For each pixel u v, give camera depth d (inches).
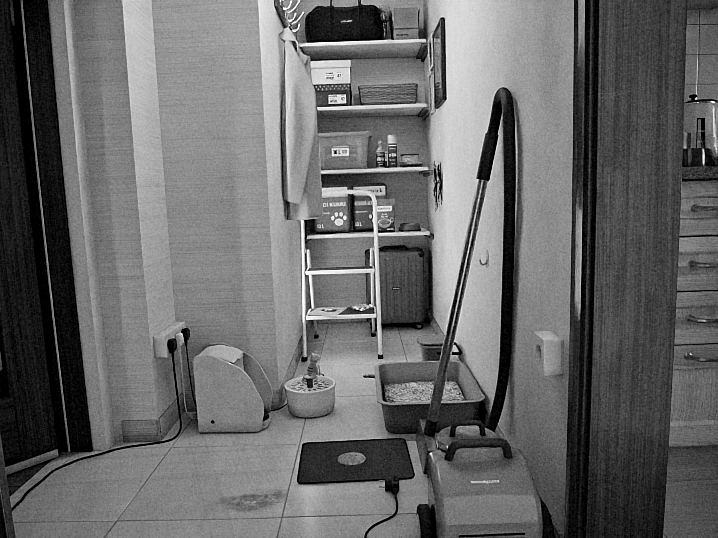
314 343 129.37
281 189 100.33
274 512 60.49
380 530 56.60
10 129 68.31
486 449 52.60
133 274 76.18
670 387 42.48
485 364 80.21
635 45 38.98
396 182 143.74
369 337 133.06
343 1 137.55
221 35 82.36
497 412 66.89
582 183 41.52
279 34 101.47
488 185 74.62
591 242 41.55
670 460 62.24
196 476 68.87
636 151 40.01
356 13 127.18
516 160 60.84
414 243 145.92
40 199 71.46
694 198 55.94
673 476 62.51
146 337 77.40
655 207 40.57
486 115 74.27
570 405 45.98
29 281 71.18
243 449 75.99
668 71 39.23
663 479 43.53
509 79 62.37
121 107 73.09
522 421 61.81
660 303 41.56
